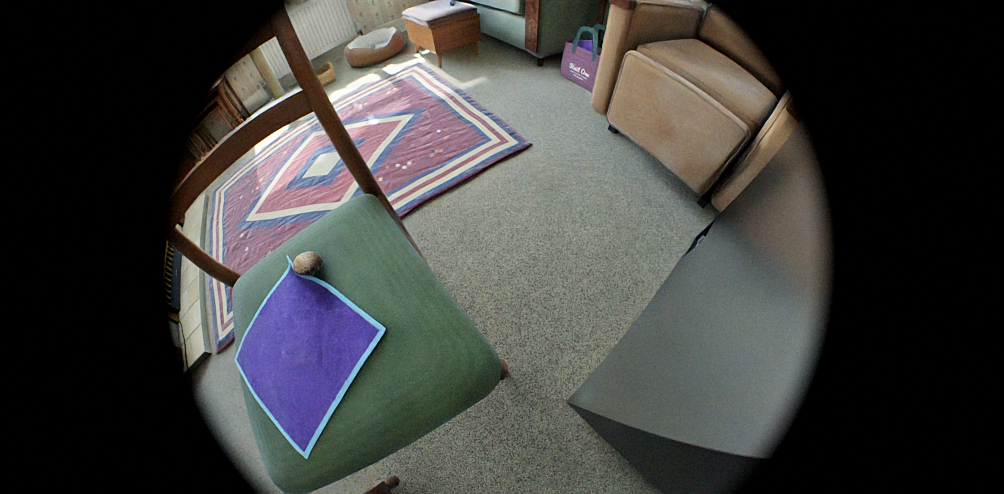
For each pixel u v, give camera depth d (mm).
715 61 681
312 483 242
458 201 990
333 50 1666
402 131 1185
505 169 1053
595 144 1112
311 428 265
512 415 677
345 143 362
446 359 310
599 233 913
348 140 364
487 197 993
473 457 629
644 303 798
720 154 648
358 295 348
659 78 672
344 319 328
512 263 874
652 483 560
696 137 688
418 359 309
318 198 1029
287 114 287
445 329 327
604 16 1250
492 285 843
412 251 390
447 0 1318
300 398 280
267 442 252
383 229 396
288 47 216
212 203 1093
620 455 609
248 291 351
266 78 1215
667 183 1011
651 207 958
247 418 637
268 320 326
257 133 279
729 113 558
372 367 305
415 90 1353
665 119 752
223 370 706
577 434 646
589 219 939
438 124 1192
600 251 883
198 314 755
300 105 288
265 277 361
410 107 1275
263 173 1147
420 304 341
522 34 1317
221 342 746
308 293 344
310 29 1345
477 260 882
